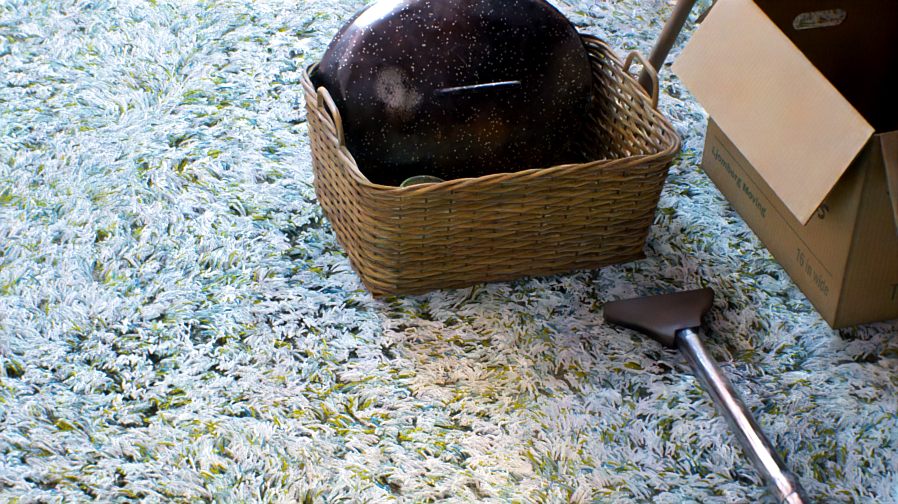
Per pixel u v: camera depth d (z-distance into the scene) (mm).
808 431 2739
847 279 2857
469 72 2982
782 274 3007
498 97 2997
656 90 2960
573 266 2954
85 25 3428
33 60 3331
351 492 2583
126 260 2930
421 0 2987
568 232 2913
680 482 2647
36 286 2872
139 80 3317
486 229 2862
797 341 2899
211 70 3335
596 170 2847
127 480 2578
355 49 2965
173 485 2579
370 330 2841
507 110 3004
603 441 2695
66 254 2939
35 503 2540
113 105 3243
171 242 2972
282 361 2790
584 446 2690
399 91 2958
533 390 2775
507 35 3001
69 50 3356
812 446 2714
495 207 2838
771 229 3022
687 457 2676
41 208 3012
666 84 3400
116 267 2912
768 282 2985
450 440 2675
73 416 2661
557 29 3044
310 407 2711
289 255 2971
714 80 2994
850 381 2829
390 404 2727
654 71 2966
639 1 3613
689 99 3367
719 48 3004
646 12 3584
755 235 3080
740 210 3101
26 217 2997
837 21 3617
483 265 2903
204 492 2574
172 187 3088
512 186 2825
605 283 2966
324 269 2945
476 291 2925
